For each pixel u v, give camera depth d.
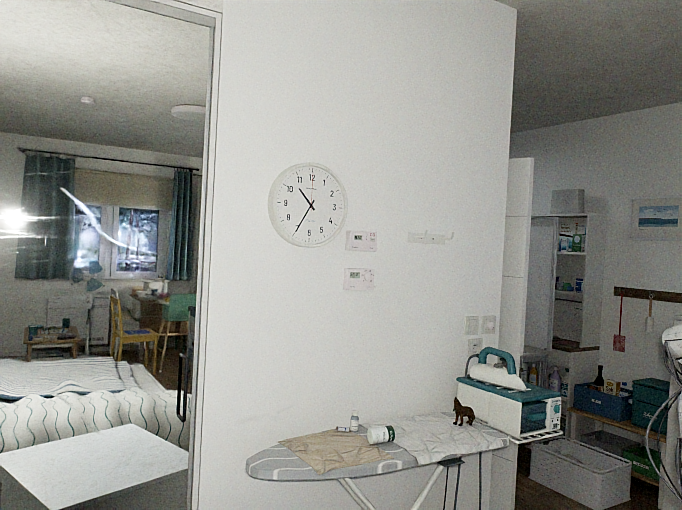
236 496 1.852
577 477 3.475
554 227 4.022
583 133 4.418
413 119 2.187
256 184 1.846
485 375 2.192
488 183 2.422
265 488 1.908
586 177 4.380
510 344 2.677
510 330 2.679
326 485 2.039
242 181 1.820
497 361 2.726
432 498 2.320
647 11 2.426
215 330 1.791
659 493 3.436
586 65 3.153
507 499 2.665
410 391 2.234
